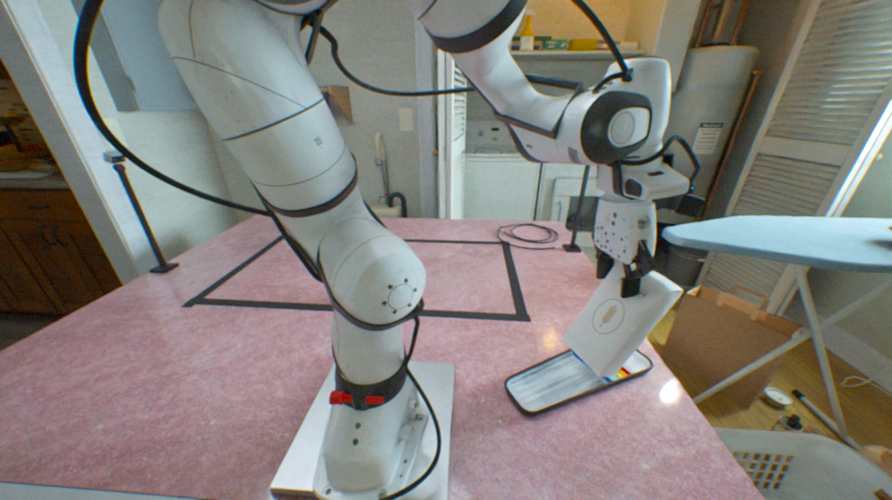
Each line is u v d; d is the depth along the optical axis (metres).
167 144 1.678
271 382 0.676
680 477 0.506
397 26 1.639
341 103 1.689
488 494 0.484
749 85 2.219
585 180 1.141
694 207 0.502
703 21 2.046
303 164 0.311
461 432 0.574
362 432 0.468
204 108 0.281
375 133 1.884
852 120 1.399
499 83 0.427
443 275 1.087
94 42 1.318
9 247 1.688
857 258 0.827
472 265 1.152
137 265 1.537
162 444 0.555
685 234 0.975
